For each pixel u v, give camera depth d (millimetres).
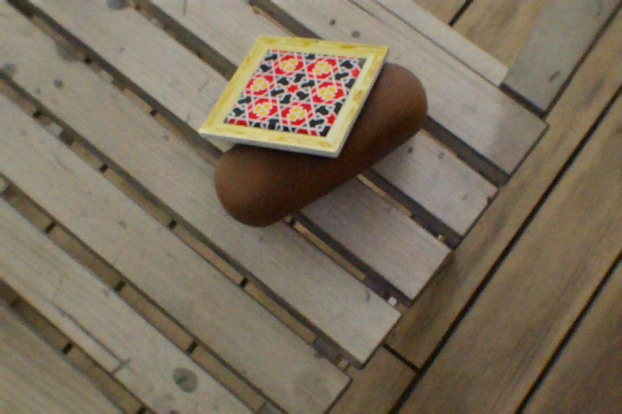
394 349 999
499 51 1125
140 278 549
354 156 539
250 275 552
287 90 554
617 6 484
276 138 527
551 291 1025
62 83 591
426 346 1001
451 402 981
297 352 536
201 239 569
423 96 556
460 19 1139
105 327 539
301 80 557
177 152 577
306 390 529
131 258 553
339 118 528
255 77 570
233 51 603
